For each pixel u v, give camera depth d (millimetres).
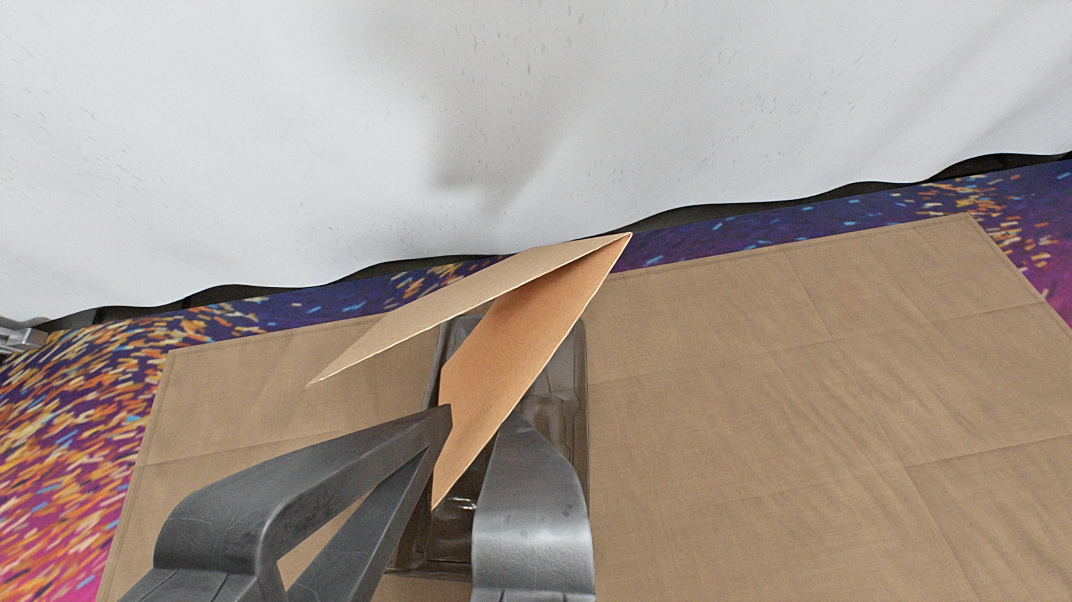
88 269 357
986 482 311
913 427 333
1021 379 347
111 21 197
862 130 363
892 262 408
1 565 320
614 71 267
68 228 319
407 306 225
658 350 376
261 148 281
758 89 323
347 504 83
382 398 368
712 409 348
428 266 612
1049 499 304
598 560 300
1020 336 365
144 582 61
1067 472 312
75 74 209
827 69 307
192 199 297
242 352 397
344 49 232
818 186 438
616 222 434
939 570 287
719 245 429
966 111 373
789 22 276
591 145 322
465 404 156
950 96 360
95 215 317
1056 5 292
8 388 392
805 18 274
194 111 244
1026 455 319
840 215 439
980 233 418
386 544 99
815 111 342
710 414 346
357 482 86
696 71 292
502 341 176
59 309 419
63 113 228
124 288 391
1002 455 320
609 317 395
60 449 361
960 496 308
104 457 356
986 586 281
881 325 376
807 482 318
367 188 335
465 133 289
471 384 170
